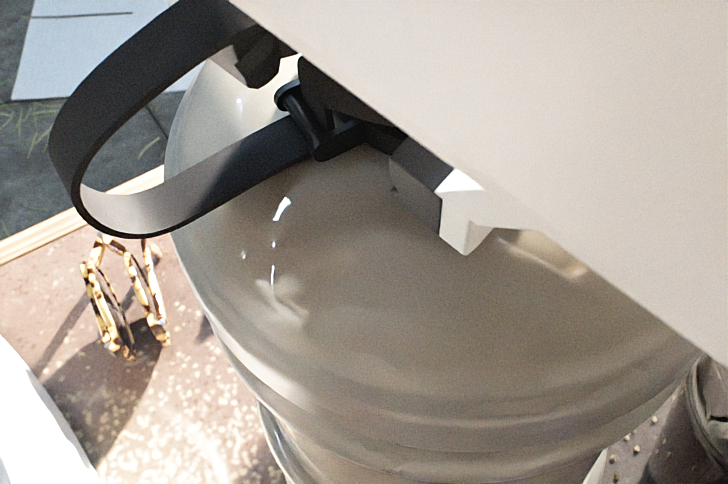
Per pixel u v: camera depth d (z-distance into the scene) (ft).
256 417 1.227
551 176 0.186
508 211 0.289
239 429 1.218
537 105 0.167
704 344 0.203
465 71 0.177
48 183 5.336
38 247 1.428
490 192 0.224
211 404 1.243
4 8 6.320
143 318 1.334
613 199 0.175
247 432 1.215
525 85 0.164
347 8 0.193
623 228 0.181
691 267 0.174
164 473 1.186
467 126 0.196
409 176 0.347
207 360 1.285
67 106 0.381
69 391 1.269
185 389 1.259
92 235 1.434
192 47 0.336
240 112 0.513
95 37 6.059
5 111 5.716
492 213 0.305
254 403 1.240
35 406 1.081
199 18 0.339
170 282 1.370
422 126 0.215
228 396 1.249
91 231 1.439
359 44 0.204
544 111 0.167
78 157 0.374
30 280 1.388
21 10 6.299
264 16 0.236
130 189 1.487
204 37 0.334
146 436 1.221
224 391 1.254
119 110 0.353
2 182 5.361
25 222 5.168
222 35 0.330
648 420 1.191
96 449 1.215
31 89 5.785
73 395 1.265
